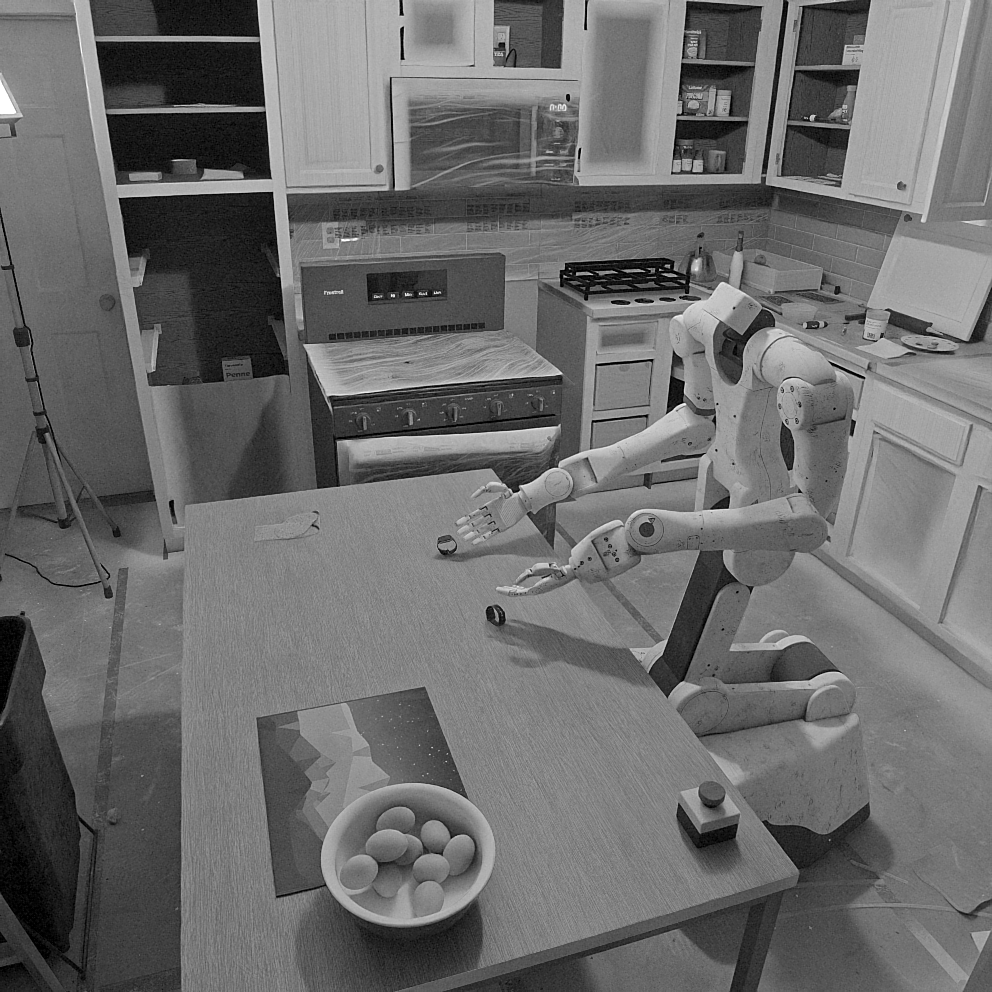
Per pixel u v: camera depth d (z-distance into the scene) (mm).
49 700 2630
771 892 1210
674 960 1866
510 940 1111
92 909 1955
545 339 4087
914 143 2983
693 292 3853
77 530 3640
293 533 2111
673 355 4283
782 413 1519
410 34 3164
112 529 3572
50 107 3204
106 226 3448
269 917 1136
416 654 1678
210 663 1641
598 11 3344
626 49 3446
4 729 1528
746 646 2163
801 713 2055
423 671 1630
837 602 3200
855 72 3617
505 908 1156
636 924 1139
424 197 3727
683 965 1854
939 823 2221
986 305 3157
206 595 1859
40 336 3544
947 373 2810
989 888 2027
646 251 4182
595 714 1523
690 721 1967
